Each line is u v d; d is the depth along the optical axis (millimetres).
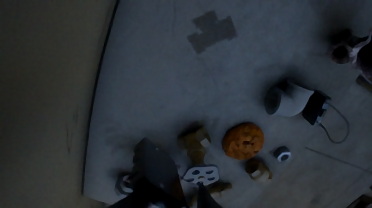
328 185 1420
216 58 265
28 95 122
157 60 265
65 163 254
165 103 299
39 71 127
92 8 172
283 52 260
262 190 417
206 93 292
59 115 190
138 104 299
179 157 355
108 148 343
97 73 277
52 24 120
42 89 140
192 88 287
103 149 344
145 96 292
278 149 351
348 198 1572
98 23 204
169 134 328
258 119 317
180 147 305
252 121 319
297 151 359
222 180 392
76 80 207
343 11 226
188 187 400
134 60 264
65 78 177
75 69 193
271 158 365
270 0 224
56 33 130
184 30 245
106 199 427
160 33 246
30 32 100
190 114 309
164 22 239
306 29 242
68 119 221
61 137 214
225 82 283
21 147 130
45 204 208
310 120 290
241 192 417
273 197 1442
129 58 262
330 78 280
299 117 317
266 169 339
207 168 243
